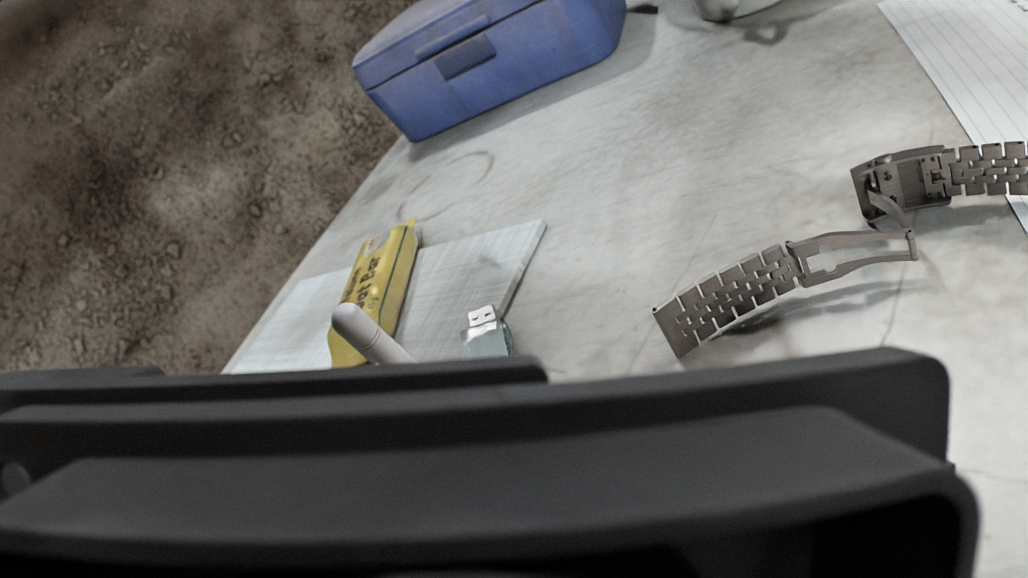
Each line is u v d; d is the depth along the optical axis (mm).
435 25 471
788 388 57
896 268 179
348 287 329
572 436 57
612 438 56
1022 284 147
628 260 261
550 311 263
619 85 411
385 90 518
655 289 237
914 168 184
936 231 180
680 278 234
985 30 238
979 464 123
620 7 508
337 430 56
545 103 459
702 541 57
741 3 384
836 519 58
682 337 199
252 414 57
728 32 386
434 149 516
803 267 186
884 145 224
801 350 179
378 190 514
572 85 459
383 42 496
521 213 344
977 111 205
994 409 129
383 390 73
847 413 57
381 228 443
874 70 265
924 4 283
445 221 391
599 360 225
